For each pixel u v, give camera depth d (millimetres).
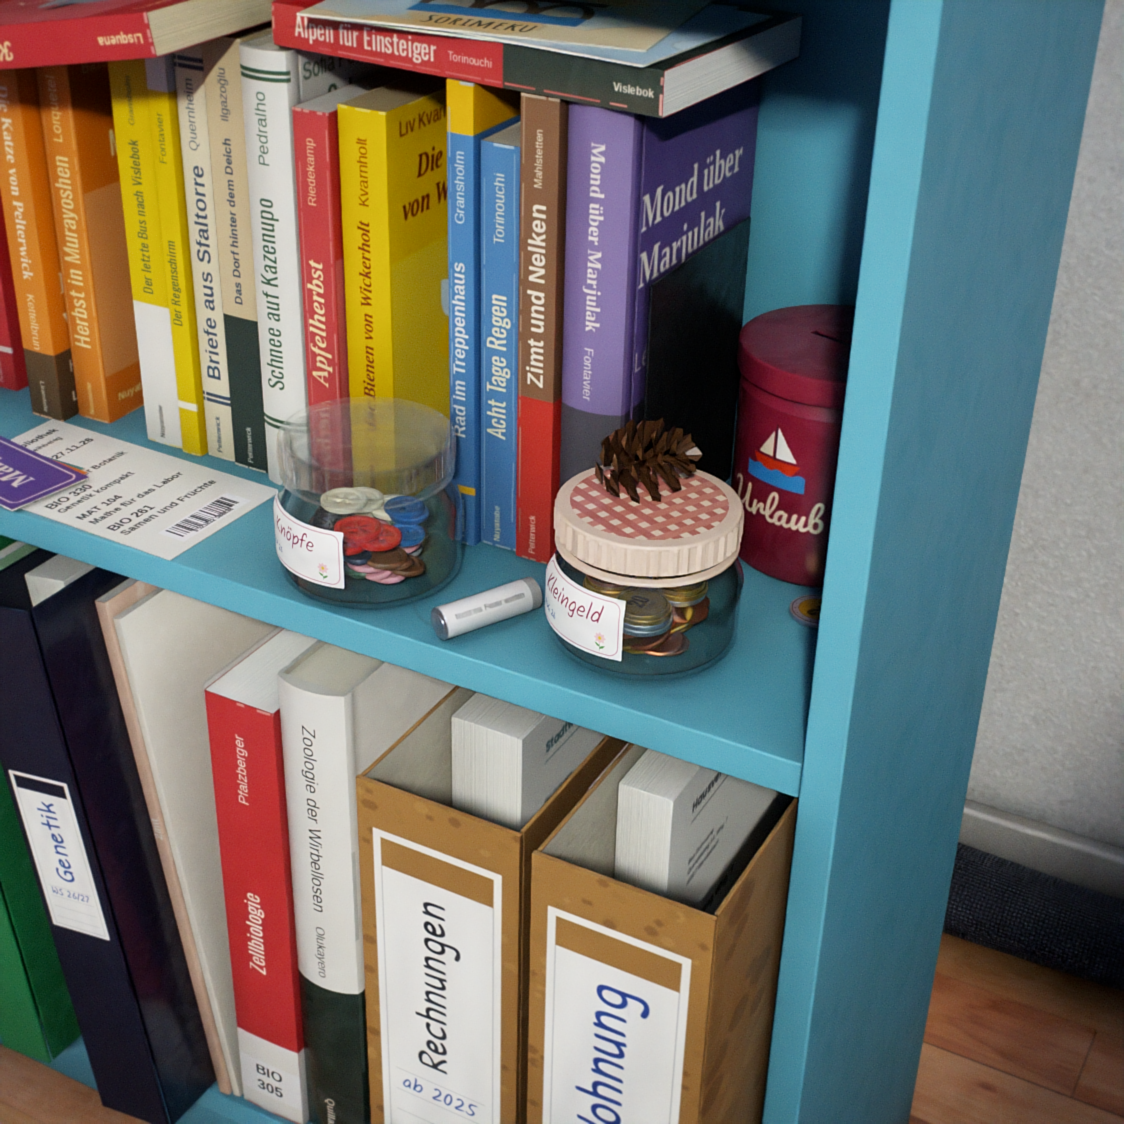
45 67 814
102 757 836
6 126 827
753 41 698
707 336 784
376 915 708
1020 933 1126
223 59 757
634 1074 665
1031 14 602
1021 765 1188
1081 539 1093
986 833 1209
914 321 569
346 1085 897
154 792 862
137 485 839
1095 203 998
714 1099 674
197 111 779
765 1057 734
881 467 581
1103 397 1046
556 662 712
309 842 822
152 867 879
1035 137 656
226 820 846
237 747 817
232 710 807
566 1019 670
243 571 771
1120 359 1030
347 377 805
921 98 520
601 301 705
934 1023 1105
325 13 700
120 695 840
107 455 867
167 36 702
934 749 796
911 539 646
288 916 857
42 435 885
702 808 722
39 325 876
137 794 862
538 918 652
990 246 637
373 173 746
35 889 929
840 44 755
